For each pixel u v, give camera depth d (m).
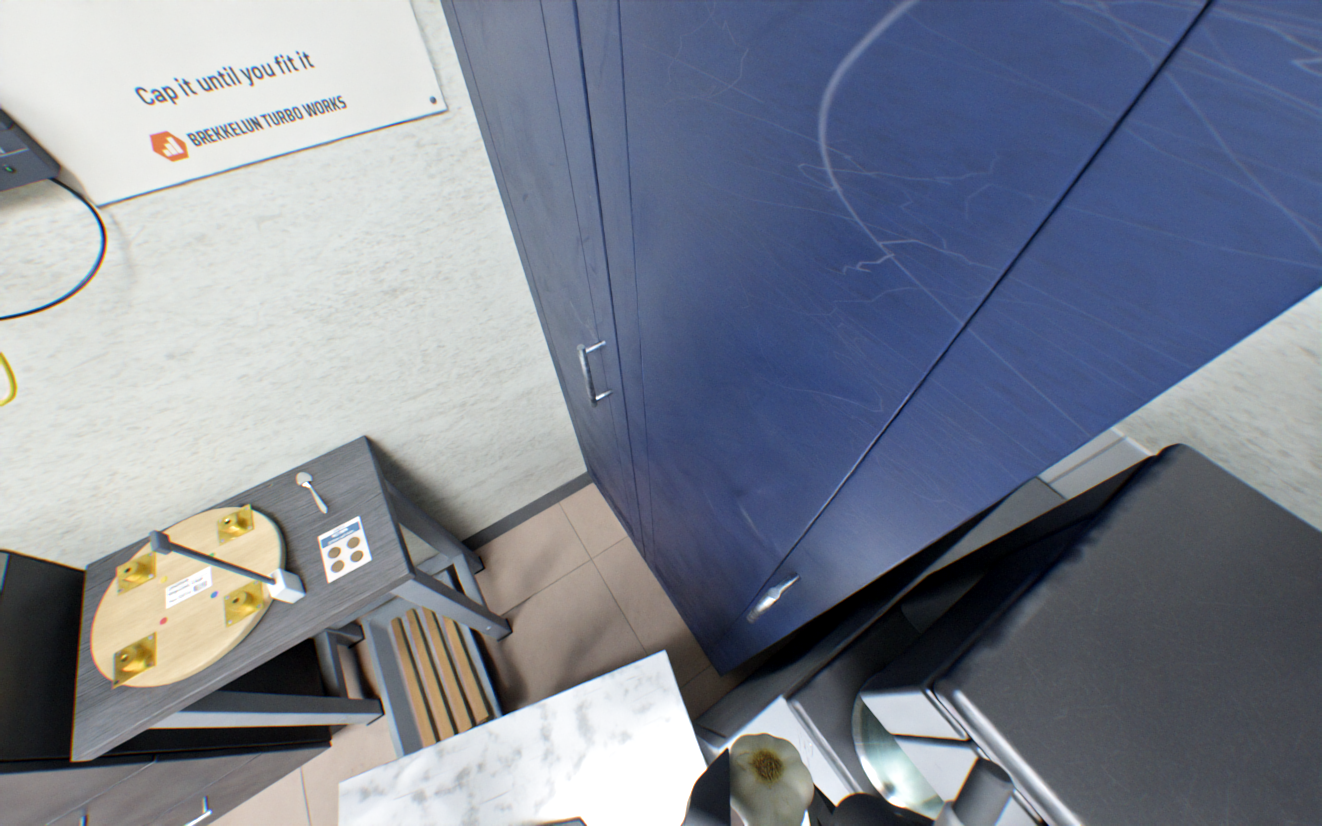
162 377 0.643
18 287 0.494
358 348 0.788
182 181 0.512
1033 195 0.137
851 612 0.760
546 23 0.338
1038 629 0.219
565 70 0.348
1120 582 0.230
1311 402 0.395
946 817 0.103
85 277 0.522
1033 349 0.158
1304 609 0.220
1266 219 0.101
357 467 0.869
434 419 1.008
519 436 1.228
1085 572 0.234
